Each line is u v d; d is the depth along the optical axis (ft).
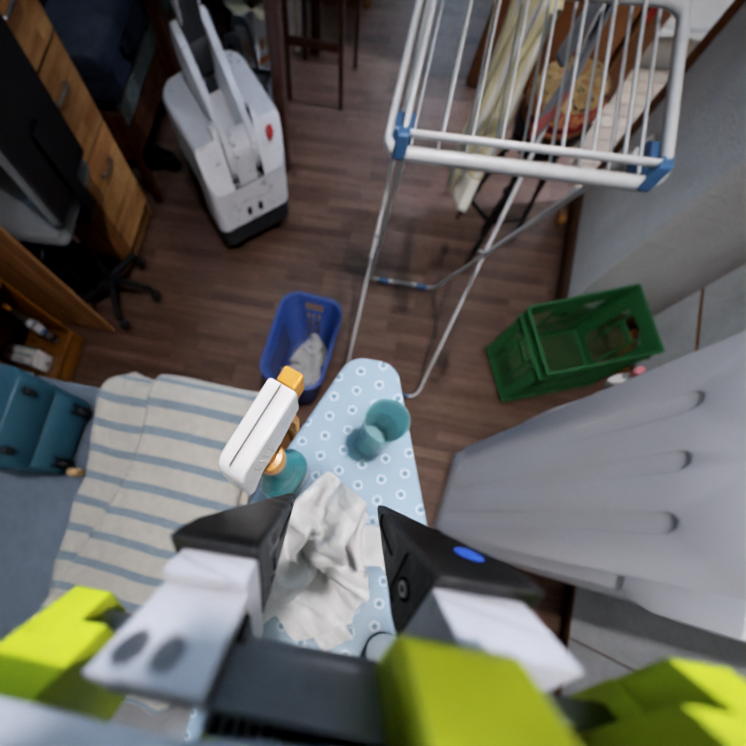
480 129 1.808
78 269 4.145
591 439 1.913
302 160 4.634
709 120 2.637
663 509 1.391
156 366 4.379
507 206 2.466
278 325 3.557
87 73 3.390
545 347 4.073
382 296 4.306
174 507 2.307
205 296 4.463
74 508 2.445
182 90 3.396
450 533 3.389
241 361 4.314
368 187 4.518
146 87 3.961
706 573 1.175
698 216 2.723
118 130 3.816
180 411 2.386
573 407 2.156
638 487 1.533
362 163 4.570
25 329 4.242
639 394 1.691
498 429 4.000
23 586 2.653
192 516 2.291
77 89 3.188
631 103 1.126
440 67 4.686
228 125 3.563
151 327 4.456
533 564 2.051
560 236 4.258
